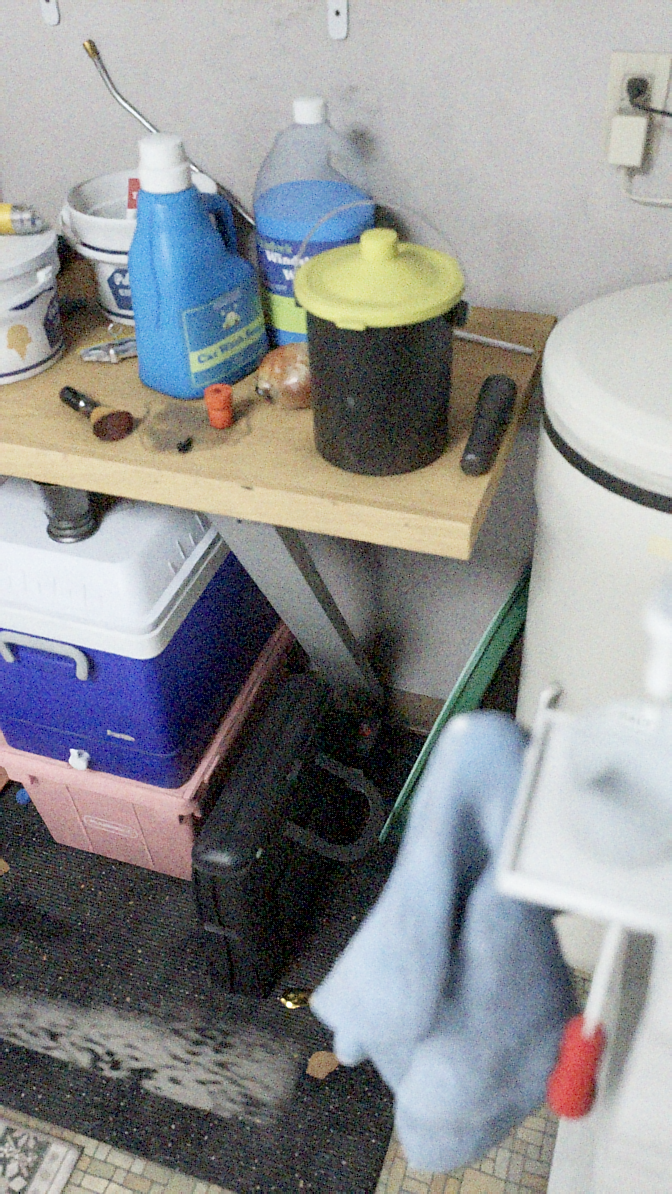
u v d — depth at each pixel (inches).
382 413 43.83
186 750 63.49
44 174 62.76
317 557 75.47
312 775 66.02
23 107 60.42
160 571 56.34
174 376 50.91
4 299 50.27
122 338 56.35
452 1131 27.73
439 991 23.07
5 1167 59.22
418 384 43.35
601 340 46.74
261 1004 66.20
